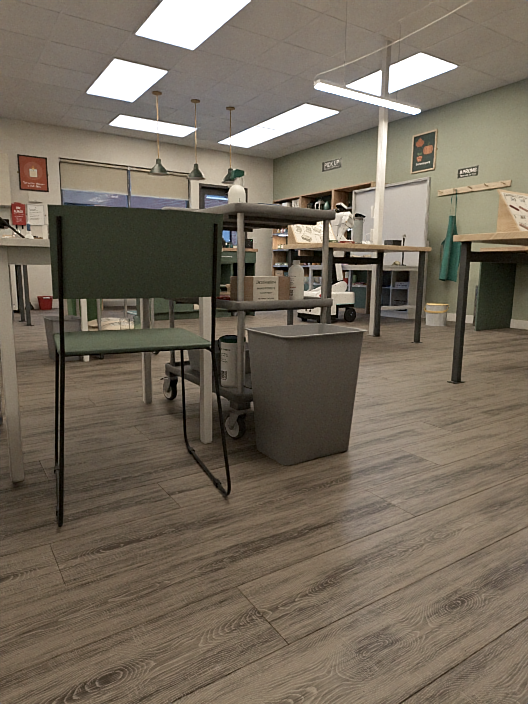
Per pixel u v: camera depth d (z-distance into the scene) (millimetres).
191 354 2371
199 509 1362
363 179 7573
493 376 3109
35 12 4109
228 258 6491
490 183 5827
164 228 1199
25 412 2244
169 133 7741
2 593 1005
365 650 865
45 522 1285
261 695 772
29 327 5323
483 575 1081
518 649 871
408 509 1375
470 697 772
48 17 4189
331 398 1708
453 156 6232
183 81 5601
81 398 2491
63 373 1220
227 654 853
